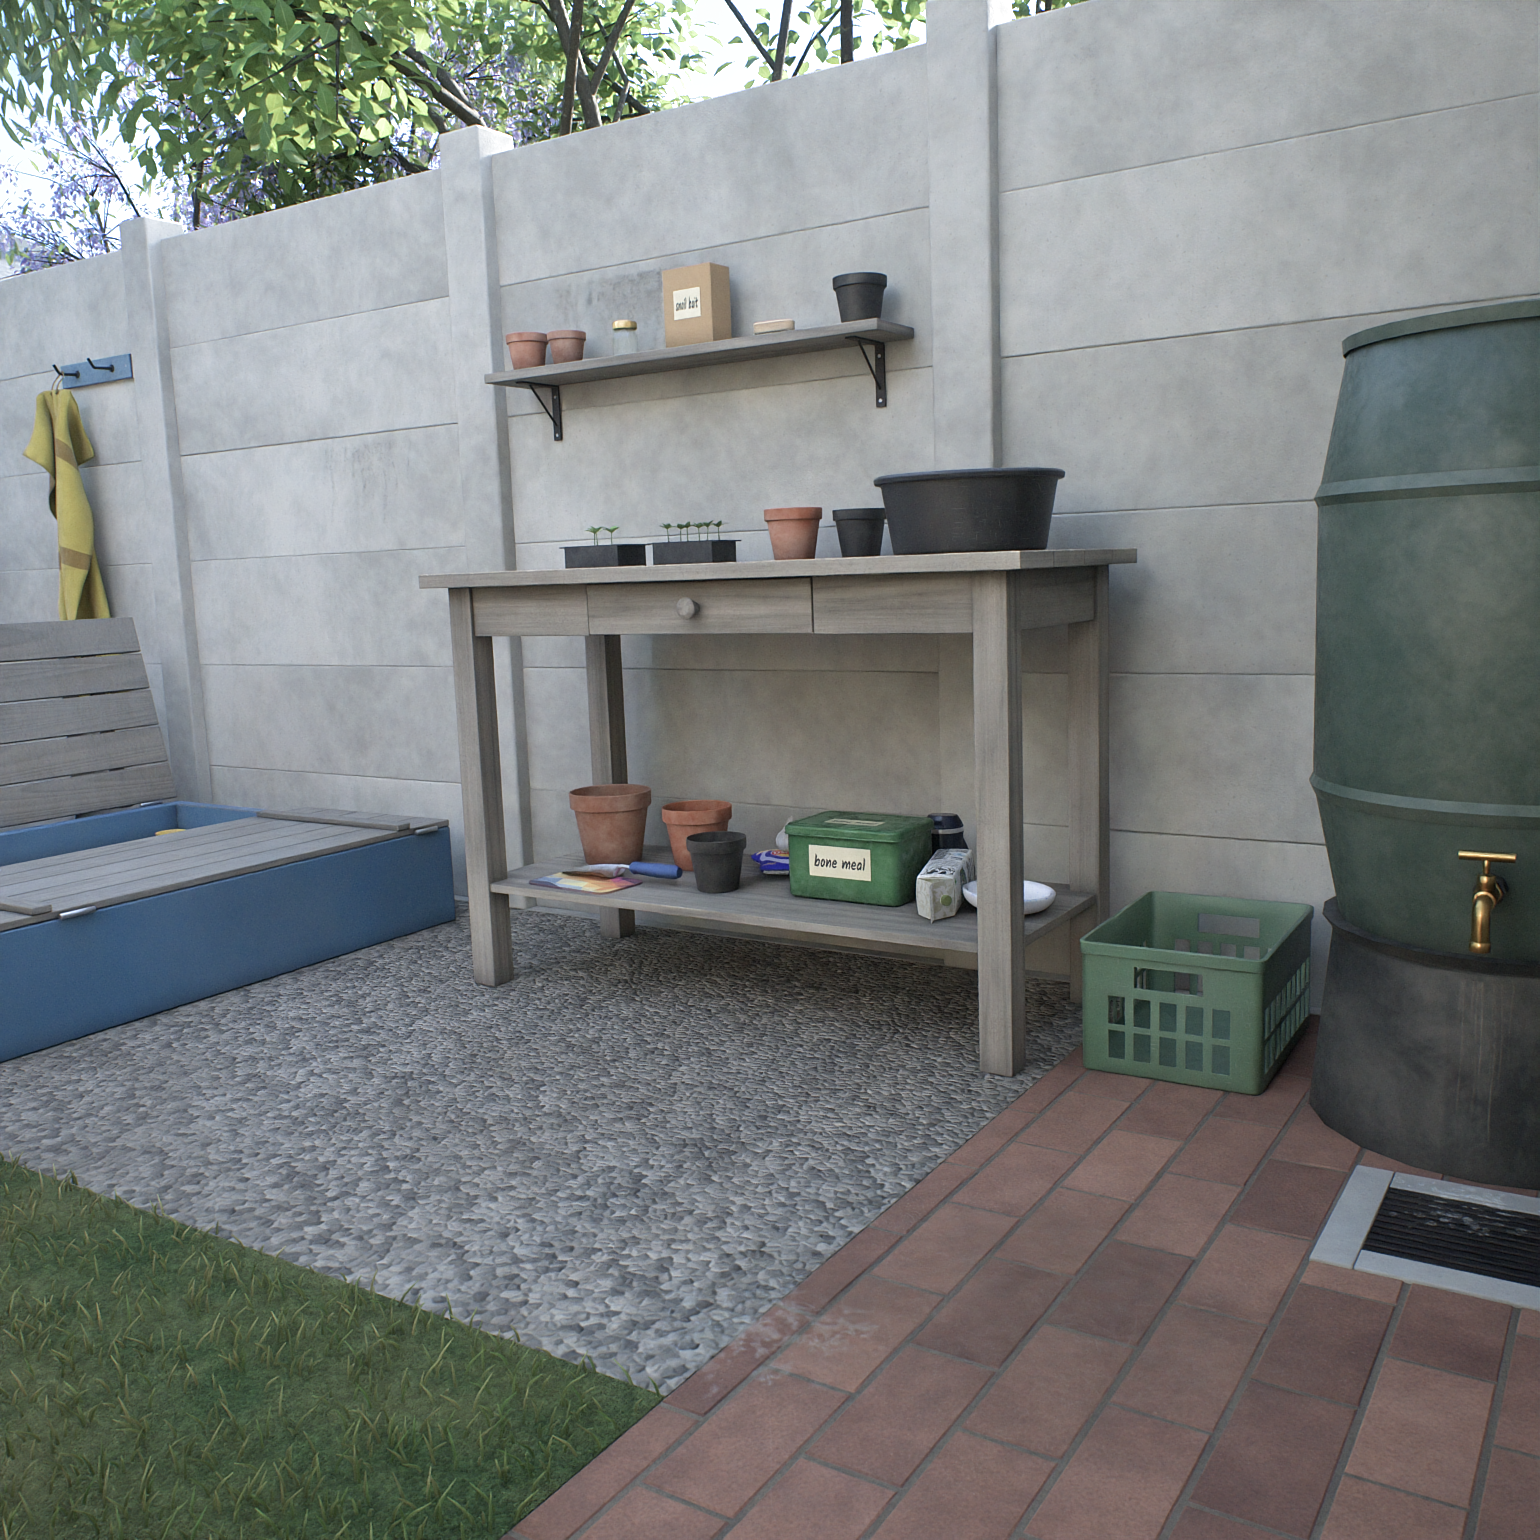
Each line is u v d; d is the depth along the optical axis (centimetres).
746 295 306.6
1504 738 179.3
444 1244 181.8
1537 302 173.5
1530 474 173.7
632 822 303.8
